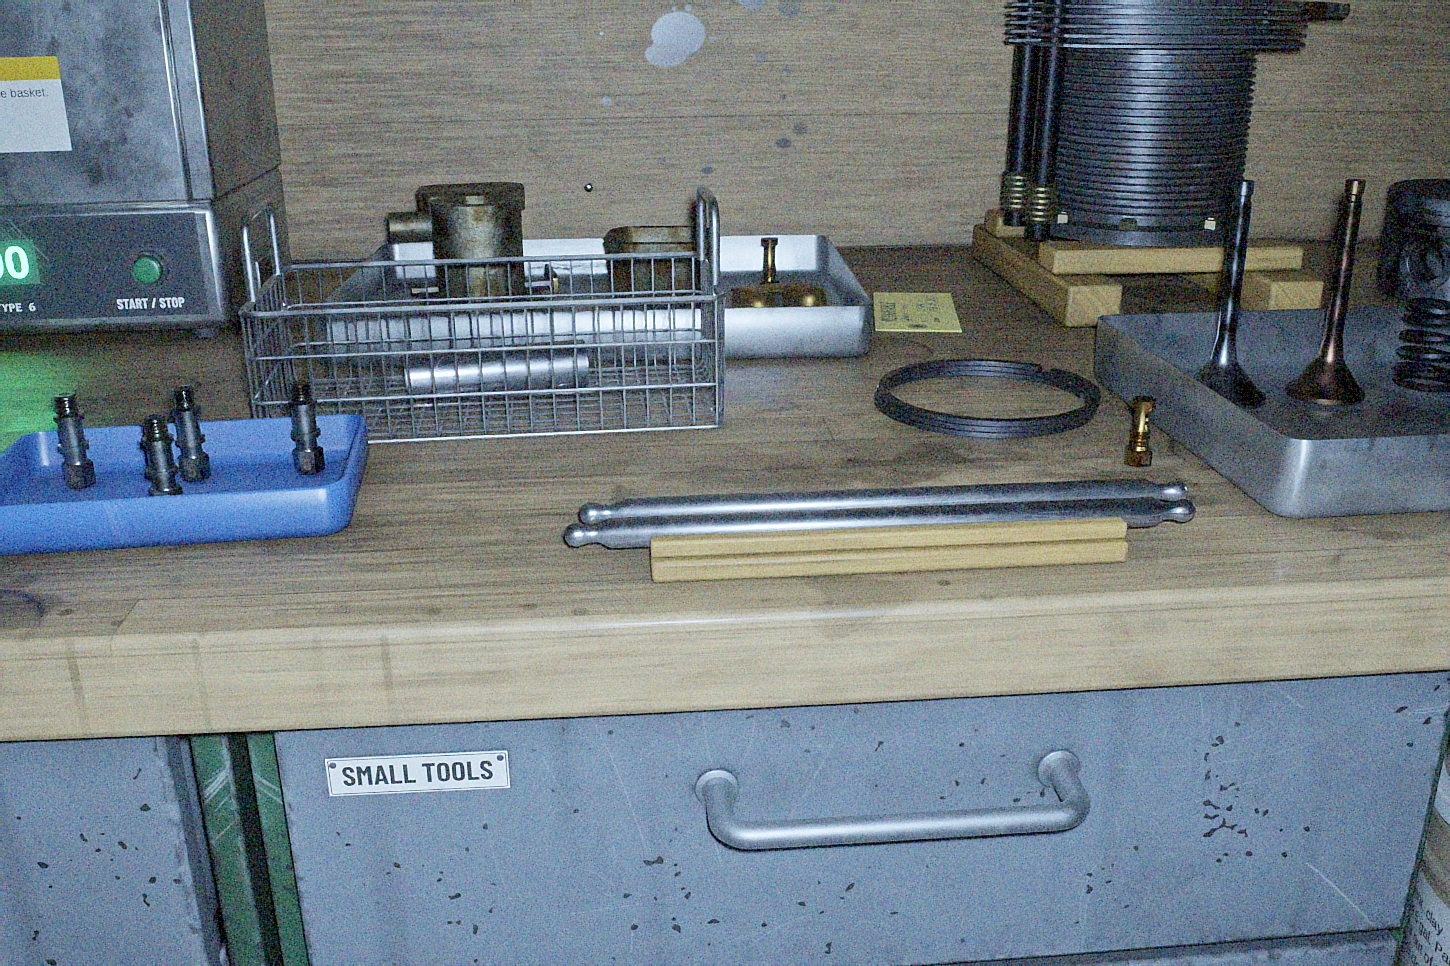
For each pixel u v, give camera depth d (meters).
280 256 0.767
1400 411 0.754
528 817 0.572
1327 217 1.253
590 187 1.183
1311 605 0.543
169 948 0.580
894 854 0.595
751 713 0.563
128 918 0.573
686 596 0.536
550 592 0.541
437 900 0.583
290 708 0.519
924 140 1.196
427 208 0.953
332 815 0.563
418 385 0.759
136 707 0.514
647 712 0.535
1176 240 0.976
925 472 0.669
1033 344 0.902
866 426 0.738
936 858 0.597
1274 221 1.250
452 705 0.525
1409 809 0.612
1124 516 0.568
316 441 0.660
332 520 0.590
